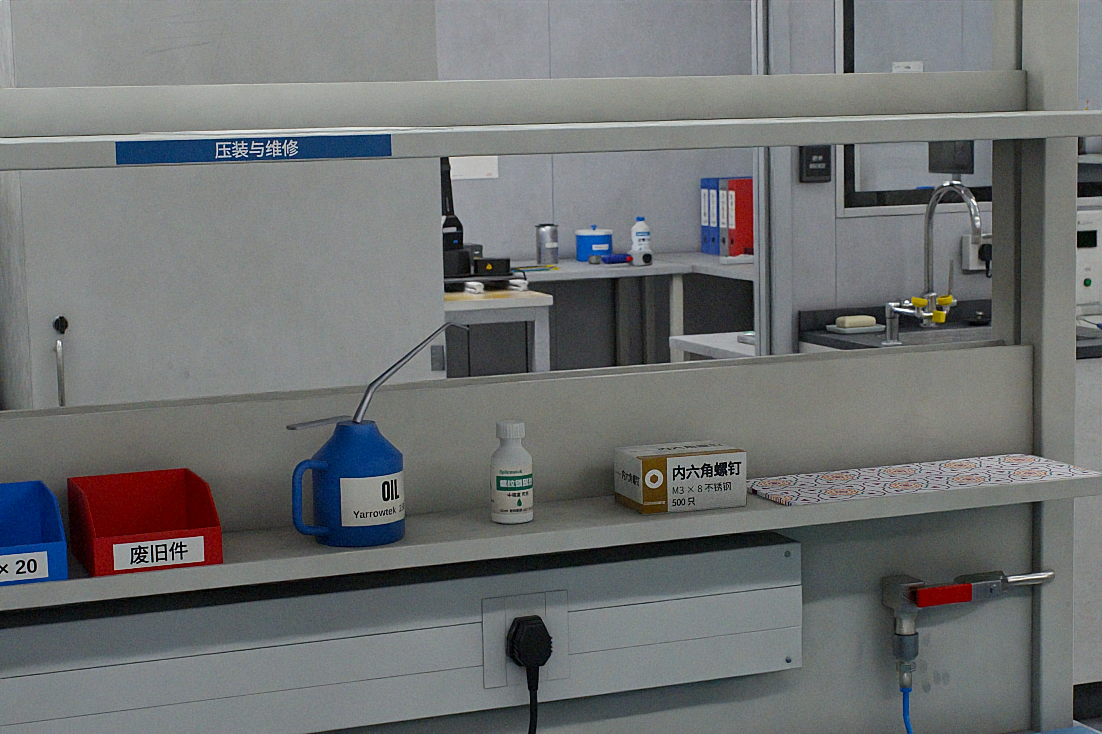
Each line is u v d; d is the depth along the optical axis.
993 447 2.058
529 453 1.878
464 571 1.836
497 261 6.575
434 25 4.018
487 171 8.556
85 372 3.844
